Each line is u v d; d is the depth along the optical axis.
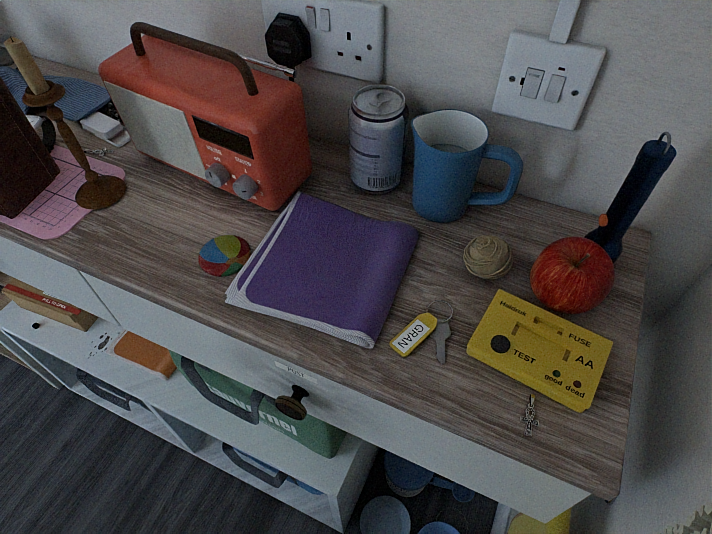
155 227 0.559
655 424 0.541
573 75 0.450
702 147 0.457
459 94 0.525
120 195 0.587
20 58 0.450
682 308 0.580
